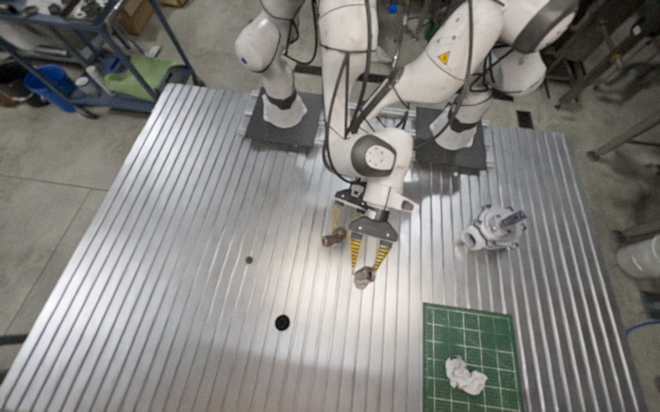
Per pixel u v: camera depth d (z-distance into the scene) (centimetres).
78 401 70.6
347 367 75.8
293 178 100.5
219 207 95.2
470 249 90.0
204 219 93.3
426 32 266.9
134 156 102.0
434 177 102.8
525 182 103.3
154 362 74.7
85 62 212.1
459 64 47.5
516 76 69.3
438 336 79.6
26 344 75.4
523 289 87.4
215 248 88.5
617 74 258.8
